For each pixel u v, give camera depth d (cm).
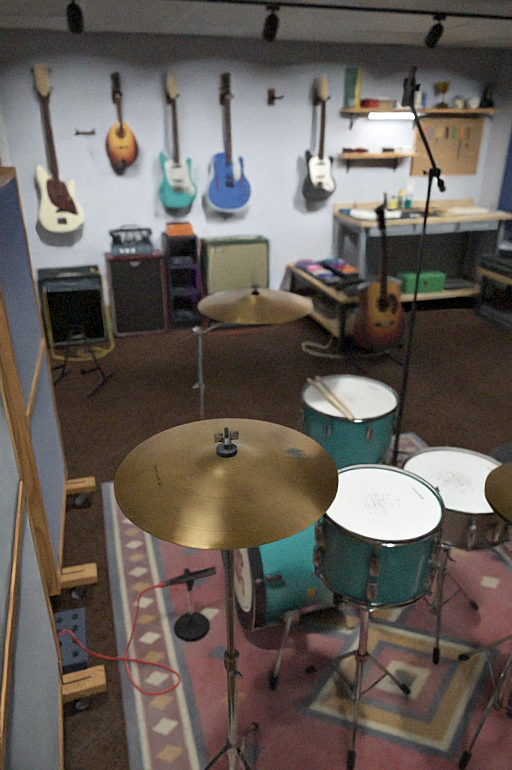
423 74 495.9
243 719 174.2
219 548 84.6
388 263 563.4
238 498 92.4
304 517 90.7
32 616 134.3
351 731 171.0
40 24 380.0
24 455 177.7
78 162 444.1
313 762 162.7
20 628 116.6
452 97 512.3
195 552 240.9
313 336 480.0
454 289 545.0
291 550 182.1
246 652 196.0
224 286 481.5
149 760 163.1
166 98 442.3
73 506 269.9
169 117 450.1
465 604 215.7
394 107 489.7
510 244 490.0
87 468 299.0
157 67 433.2
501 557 238.8
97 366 391.4
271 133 478.4
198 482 95.8
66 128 432.0
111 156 434.5
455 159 535.6
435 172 229.9
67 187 434.5
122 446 319.1
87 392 381.2
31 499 184.8
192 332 487.8
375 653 195.9
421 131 194.5
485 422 345.7
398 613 211.7
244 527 87.7
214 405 364.7
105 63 422.1
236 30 402.6
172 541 86.0
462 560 237.2
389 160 519.2
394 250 559.3
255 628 185.1
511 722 173.7
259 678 186.9
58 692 163.9
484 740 168.7
